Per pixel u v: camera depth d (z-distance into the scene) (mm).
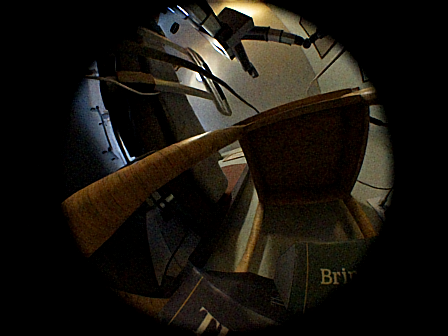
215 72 1177
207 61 1036
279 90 948
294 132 174
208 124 2060
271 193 302
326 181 169
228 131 122
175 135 200
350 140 71
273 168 263
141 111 111
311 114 124
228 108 437
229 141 124
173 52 954
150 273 107
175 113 194
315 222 146
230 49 312
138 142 239
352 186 78
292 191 251
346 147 89
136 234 253
